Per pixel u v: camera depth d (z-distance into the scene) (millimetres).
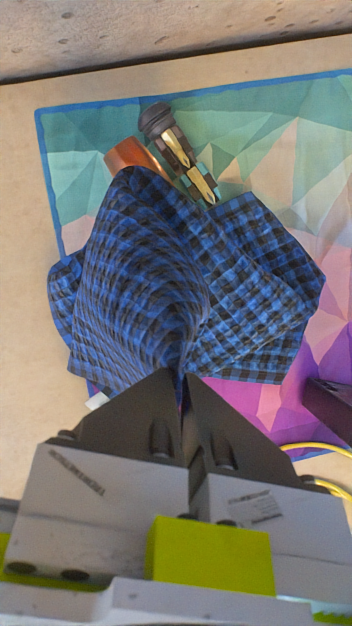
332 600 120
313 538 132
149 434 152
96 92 374
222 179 390
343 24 401
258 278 362
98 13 312
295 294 372
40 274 386
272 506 135
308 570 124
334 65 389
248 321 371
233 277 359
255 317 371
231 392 413
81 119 375
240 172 391
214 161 388
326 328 413
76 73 401
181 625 100
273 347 402
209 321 375
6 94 368
